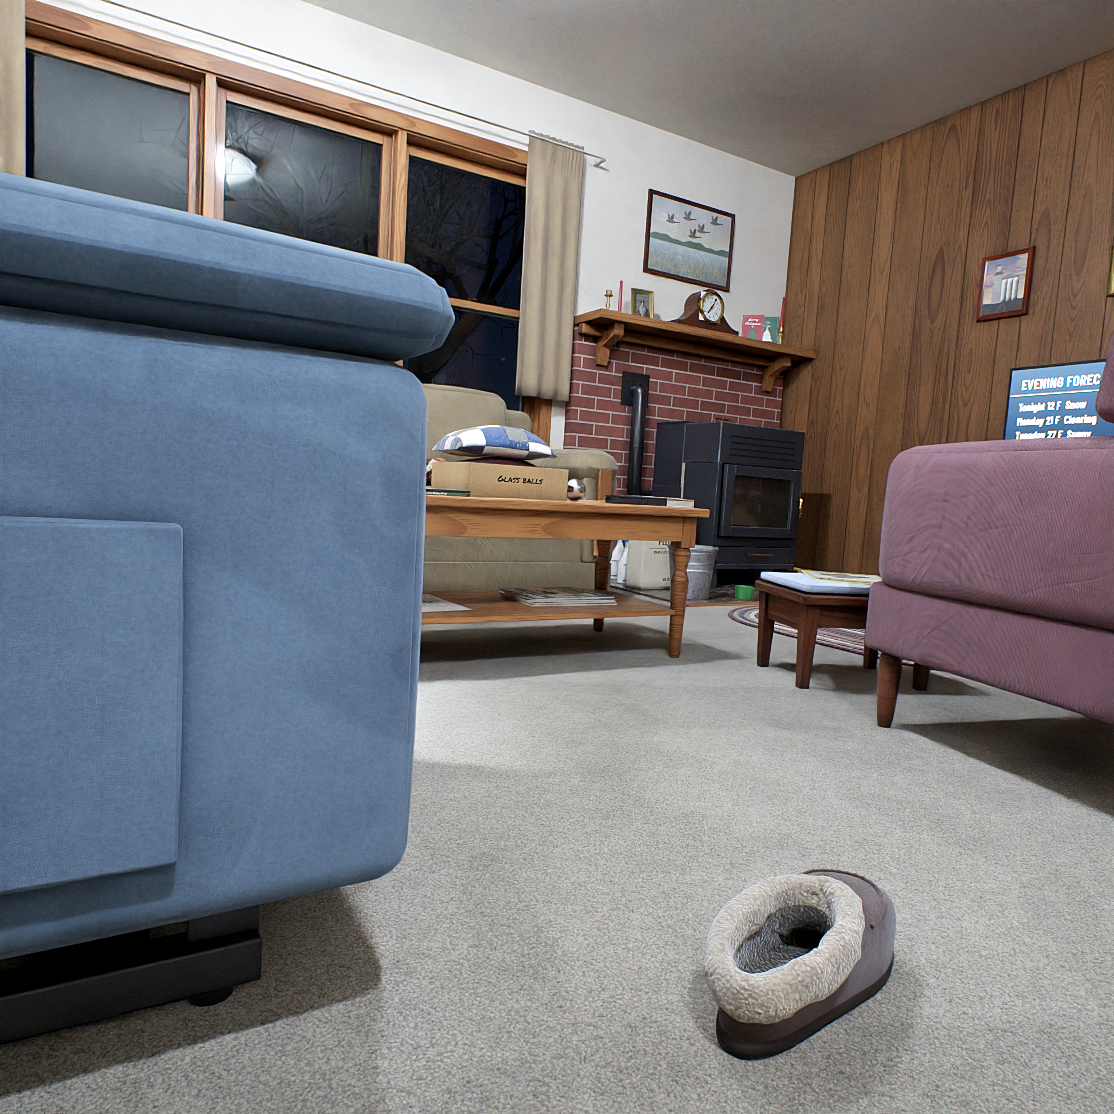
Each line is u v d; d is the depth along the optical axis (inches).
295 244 20.99
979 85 142.80
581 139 158.45
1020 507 51.31
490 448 115.97
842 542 175.53
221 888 21.63
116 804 19.45
